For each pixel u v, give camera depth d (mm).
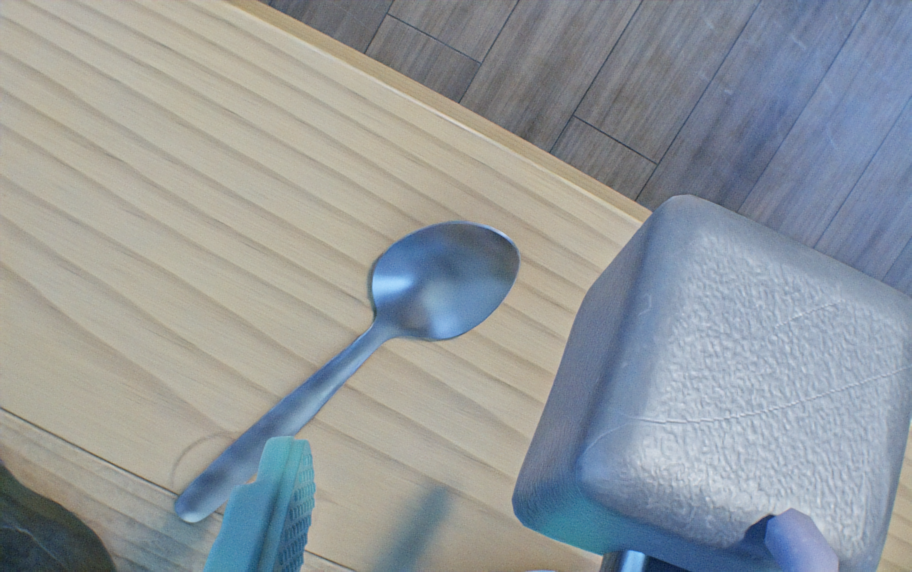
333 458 347
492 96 1036
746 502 54
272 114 292
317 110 292
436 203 307
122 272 312
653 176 1082
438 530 363
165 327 322
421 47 1009
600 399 57
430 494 355
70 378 329
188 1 275
